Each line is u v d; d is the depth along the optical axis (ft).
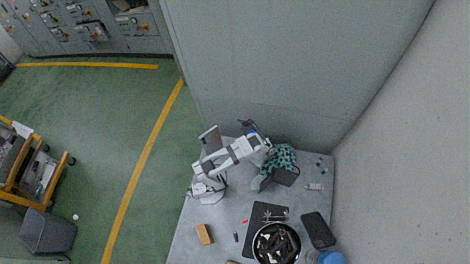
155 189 5.136
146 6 6.159
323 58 1.454
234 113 2.481
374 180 1.398
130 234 4.489
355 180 1.757
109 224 4.603
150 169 5.442
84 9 5.843
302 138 2.609
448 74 0.715
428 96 0.887
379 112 1.511
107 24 6.478
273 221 1.947
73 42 7.695
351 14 1.071
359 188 1.632
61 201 4.882
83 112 6.726
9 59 9.704
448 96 0.717
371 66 1.363
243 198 2.291
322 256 1.446
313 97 1.878
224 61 1.755
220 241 2.045
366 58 1.319
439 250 0.570
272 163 2.241
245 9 1.258
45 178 4.807
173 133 6.026
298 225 2.094
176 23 1.477
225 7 1.274
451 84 0.694
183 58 1.848
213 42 1.586
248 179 2.407
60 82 7.940
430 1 0.769
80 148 5.881
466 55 0.576
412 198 0.892
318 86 1.733
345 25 1.155
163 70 7.549
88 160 5.634
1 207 3.823
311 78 1.674
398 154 1.139
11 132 3.970
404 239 0.848
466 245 0.434
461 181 0.565
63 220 4.302
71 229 4.198
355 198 1.660
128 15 6.037
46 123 6.598
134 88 7.149
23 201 3.549
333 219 2.054
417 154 0.934
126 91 7.102
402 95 1.177
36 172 4.926
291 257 1.798
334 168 2.460
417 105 0.992
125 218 4.709
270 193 2.306
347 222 1.683
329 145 2.601
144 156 5.657
